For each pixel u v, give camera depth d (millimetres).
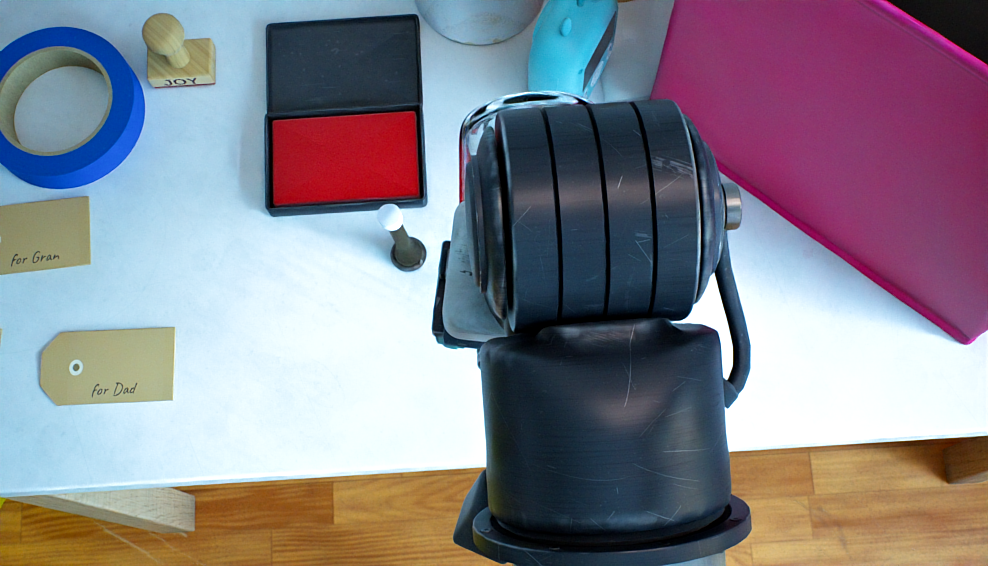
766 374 787
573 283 361
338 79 847
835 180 722
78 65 857
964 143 596
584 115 370
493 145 367
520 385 365
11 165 813
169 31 795
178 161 838
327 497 1515
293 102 844
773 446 783
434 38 857
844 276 803
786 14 605
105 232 825
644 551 352
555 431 359
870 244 761
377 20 856
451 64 851
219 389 795
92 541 1509
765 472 1508
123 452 785
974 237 658
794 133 705
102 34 865
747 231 813
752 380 786
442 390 790
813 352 790
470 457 778
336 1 867
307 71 850
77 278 817
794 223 810
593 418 356
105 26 866
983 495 1494
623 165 357
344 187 814
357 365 796
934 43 545
